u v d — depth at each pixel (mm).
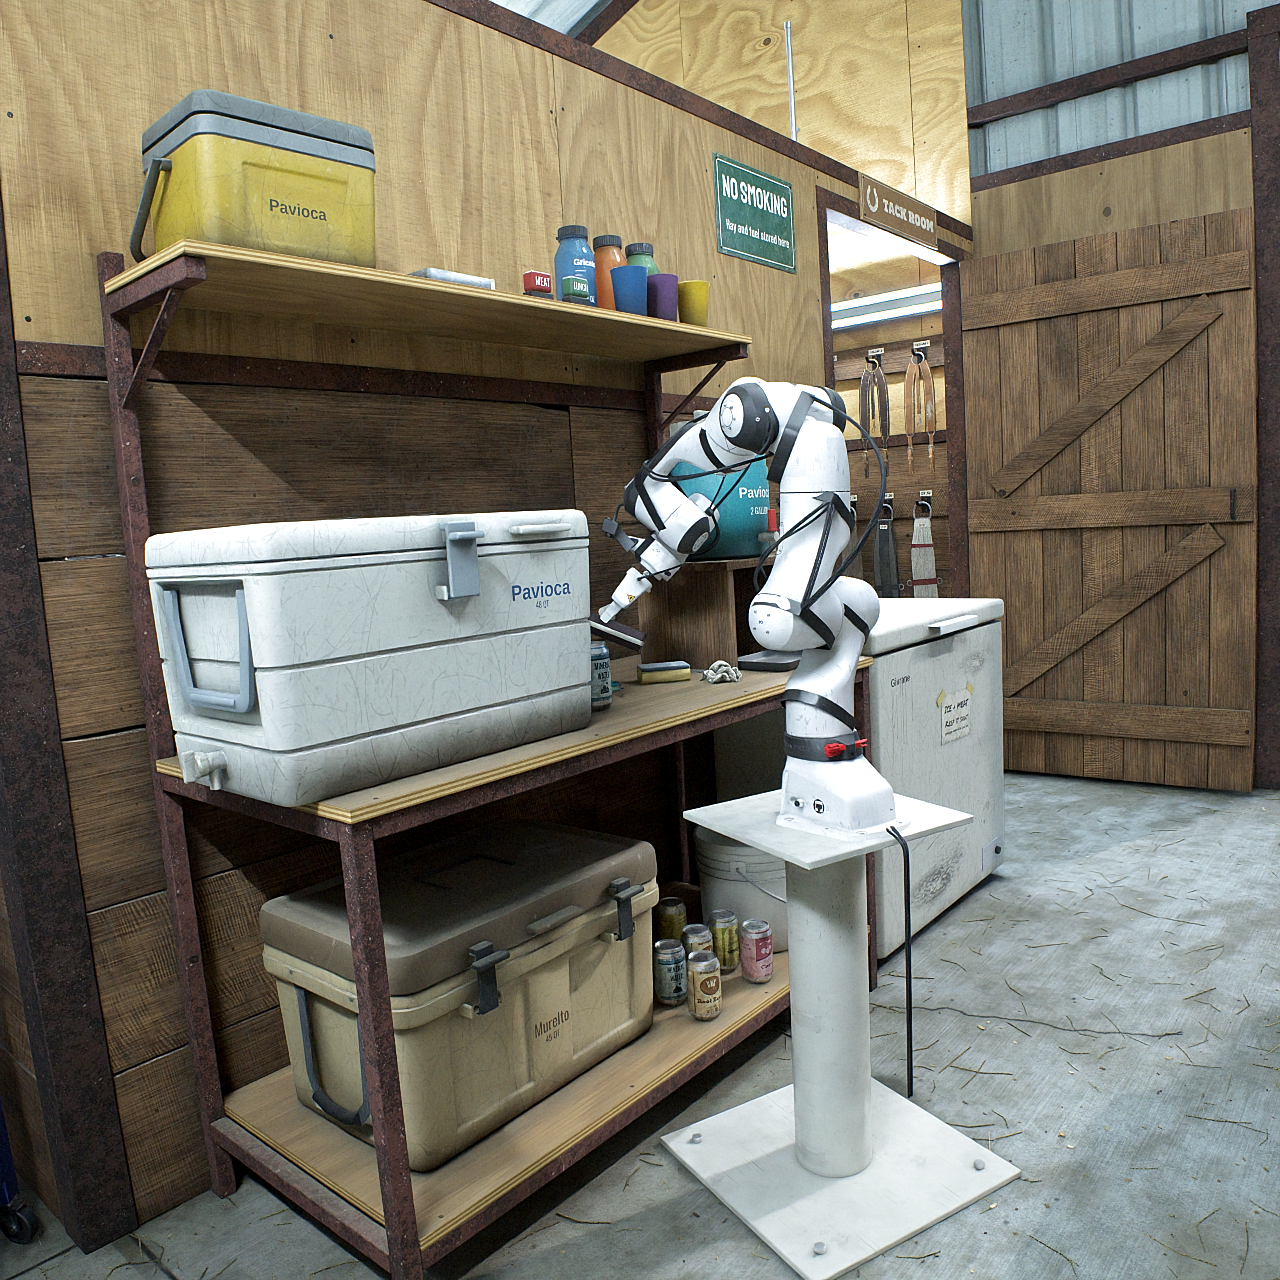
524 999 1624
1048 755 4059
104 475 1570
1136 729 3811
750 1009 1959
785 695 1614
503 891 1657
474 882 1708
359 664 1309
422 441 2048
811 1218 1567
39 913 1507
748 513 2193
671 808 2680
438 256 2059
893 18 4228
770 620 1521
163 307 1414
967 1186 1614
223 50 1684
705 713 1795
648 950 1865
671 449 1839
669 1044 1844
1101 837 3308
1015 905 2798
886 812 1546
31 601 1489
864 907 1638
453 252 2089
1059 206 3907
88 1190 1566
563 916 1630
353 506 1929
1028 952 2495
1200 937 2496
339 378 1889
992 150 4100
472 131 2113
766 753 2556
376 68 1924
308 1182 1514
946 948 2556
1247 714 3560
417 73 1998
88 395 1545
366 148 1581
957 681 2705
